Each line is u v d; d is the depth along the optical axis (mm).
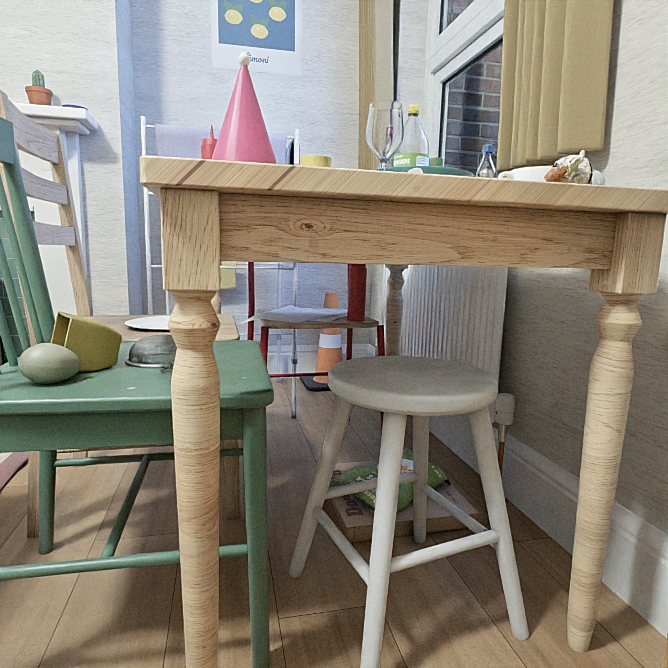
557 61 1009
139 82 2176
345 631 846
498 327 1291
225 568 1006
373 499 1166
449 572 1011
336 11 2311
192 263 554
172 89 2210
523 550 1093
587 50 946
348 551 807
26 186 1048
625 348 720
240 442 1668
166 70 2192
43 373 678
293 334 1869
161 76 2192
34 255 938
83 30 1799
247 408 688
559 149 981
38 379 682
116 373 770
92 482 1358
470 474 1467
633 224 677
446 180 587
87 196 1894
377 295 2473
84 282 1369
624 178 948
